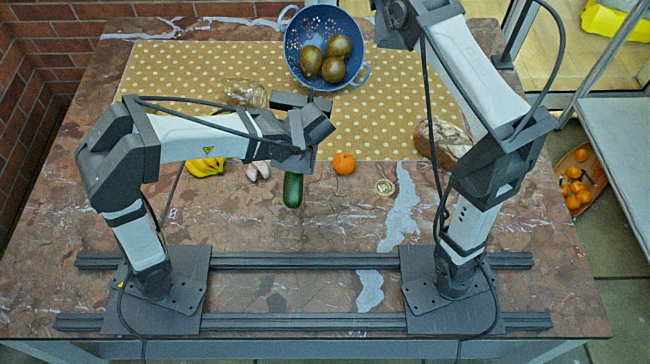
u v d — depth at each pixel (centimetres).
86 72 131.7
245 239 100.5
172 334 84.9
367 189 108.4
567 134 212.1
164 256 77.6
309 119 73.3
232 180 109.7
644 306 164.3
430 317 87.0
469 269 84.4
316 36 129.4
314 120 73.1
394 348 132.5
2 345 155.1
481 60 56.2
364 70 132.7
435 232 71.3
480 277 90.7
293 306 91.7
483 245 75.2
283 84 129.1
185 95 126.3
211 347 132.4
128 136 54.3
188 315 86.2
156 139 55.3
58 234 100.9
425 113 122.9
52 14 160.9
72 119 121.0
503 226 102.8
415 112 123.1
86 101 124.9
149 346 132.5
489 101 54.4
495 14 265.8
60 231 101.4
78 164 59.0
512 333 88.8
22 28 165.5
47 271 95.8
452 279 83.2
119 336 88.1
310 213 104.5
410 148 115.7
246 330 88.2
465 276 83.6
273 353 131.5
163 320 86.3
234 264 93.8
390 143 116.7
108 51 137.2
